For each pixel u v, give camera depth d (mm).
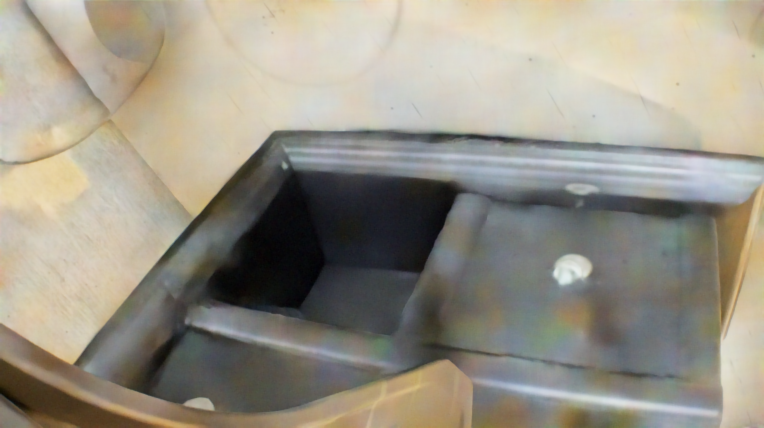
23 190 394
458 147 255
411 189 266
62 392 60
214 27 277
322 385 192
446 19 232
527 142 245
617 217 228
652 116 223
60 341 386
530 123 247
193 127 326
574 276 204
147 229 469
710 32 192
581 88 228
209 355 211
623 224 224
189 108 318
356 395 112
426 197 266
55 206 411
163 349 211
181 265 229
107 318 420
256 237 263
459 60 241
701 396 154
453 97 254
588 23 210
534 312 199
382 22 243
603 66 218
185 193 367
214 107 310
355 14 245
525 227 235
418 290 216
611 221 227
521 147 243
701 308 181
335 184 282
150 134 345
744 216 209
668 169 217
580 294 201
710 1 185
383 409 120
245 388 196
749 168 205
